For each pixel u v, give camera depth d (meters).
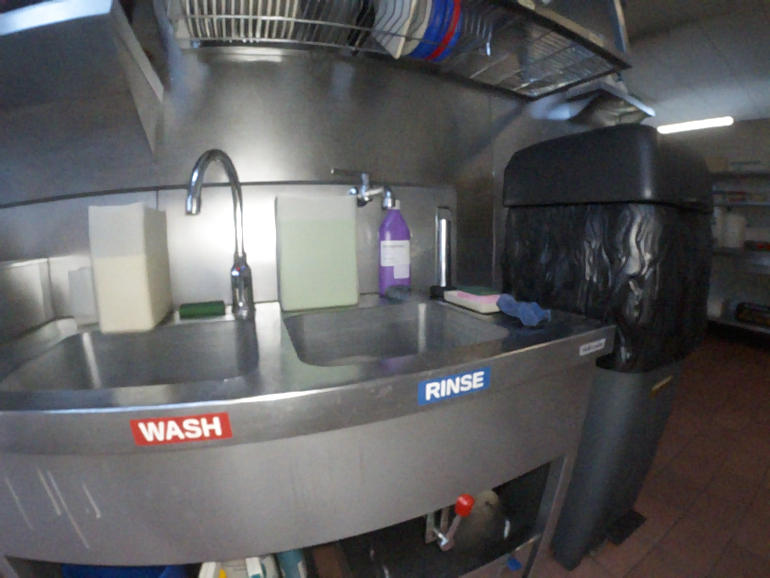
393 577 0.550
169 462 0.320
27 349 0.426
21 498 0.242
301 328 0.740
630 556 0.687
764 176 2.001
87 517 0.281
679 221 0.517
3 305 0.443
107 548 0.292
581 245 0.636
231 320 0.684
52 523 0.260
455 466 0.472
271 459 0.366
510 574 0.623
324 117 0.875
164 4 0.578
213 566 0.417
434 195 1.001
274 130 0.833
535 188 0.751
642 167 0.493
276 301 0.868
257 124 0.814
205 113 0.759
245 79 0.781
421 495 0.457
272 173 0.849
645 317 0.520
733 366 1.767
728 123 2.293
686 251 0.539
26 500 0.245
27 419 0.237
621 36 0.709
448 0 0.616
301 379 0.403
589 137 0.604
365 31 0.650
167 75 0.701
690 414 1.350
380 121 0.935
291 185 0.849
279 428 0.348
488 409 0.477
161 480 0.318
